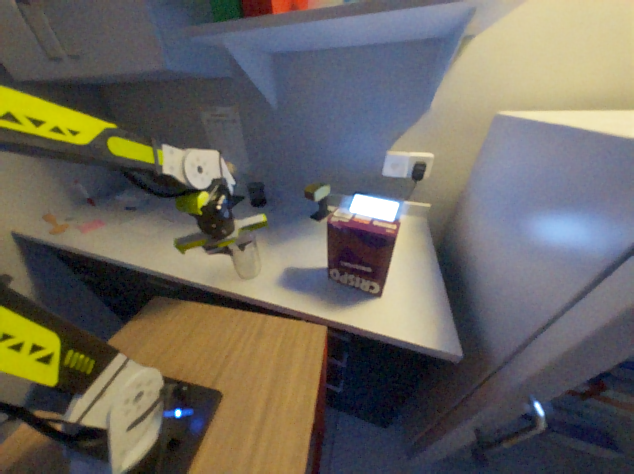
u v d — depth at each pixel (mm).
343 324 479
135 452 230
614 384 391
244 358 387
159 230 832
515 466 746
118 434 213
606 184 268
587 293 276
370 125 755
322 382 534
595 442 491
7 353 137
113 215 951
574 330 278
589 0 477
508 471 736
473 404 466
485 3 360
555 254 324
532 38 532
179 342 416
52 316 158
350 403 856
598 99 554
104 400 201
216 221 361
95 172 1092
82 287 1115
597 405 414
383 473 860
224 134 962
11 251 875
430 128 704
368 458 896
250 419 314
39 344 151
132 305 1047
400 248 701
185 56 614
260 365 376
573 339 277
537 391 346
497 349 418
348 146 820
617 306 236
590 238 277
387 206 759
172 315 468
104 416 203
